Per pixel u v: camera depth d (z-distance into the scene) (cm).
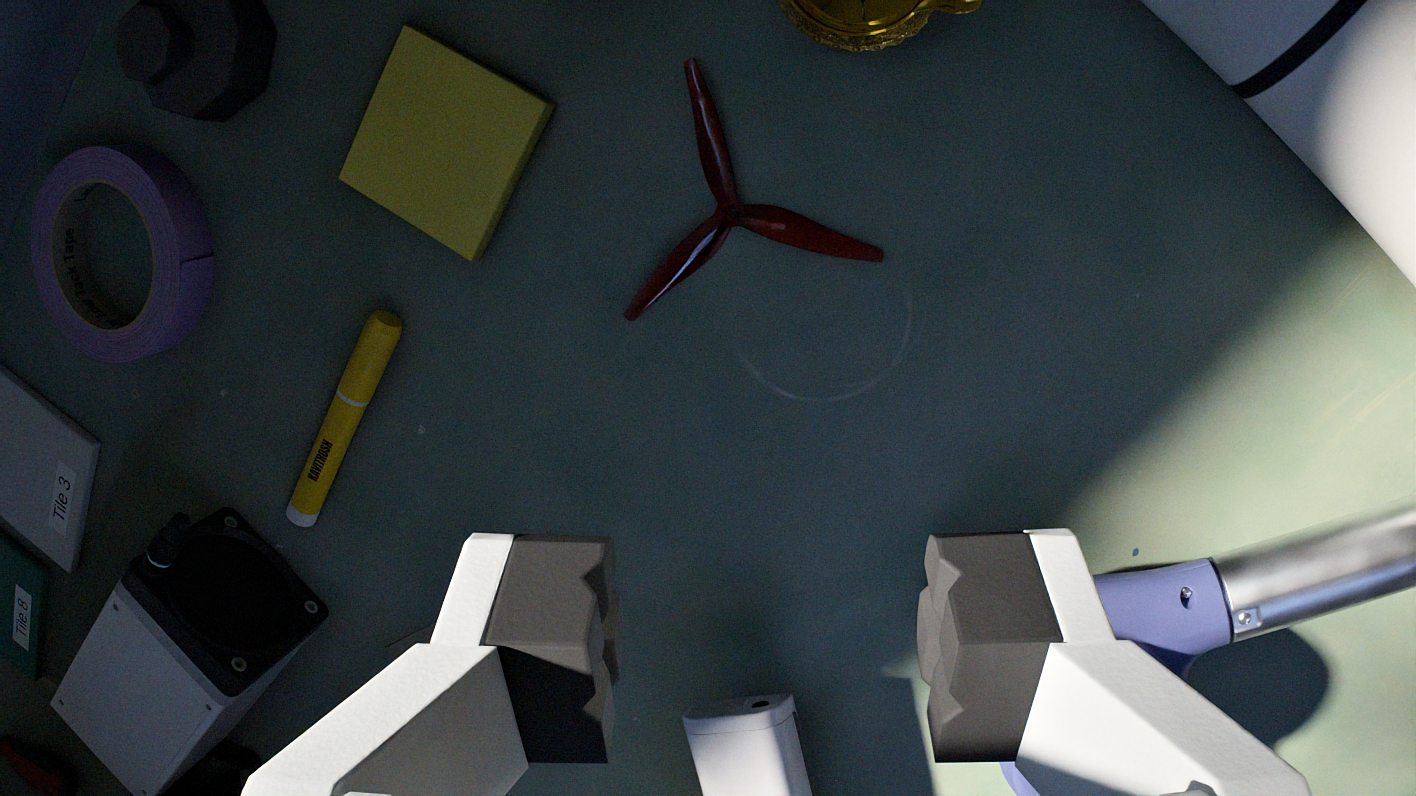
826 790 44.9
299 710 51.8
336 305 44.2
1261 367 35.2
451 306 42.7
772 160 37.8
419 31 38.7
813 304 38.9
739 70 37.1
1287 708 38.4
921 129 36.1
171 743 44.1
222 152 43.6
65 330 45.8
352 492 46.7
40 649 56.4
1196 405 36.2
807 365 39.6
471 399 43.7
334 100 41.5
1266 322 34.7
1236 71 28.8
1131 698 7.3
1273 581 31.9
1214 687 39.0
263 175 43.3
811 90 36.7
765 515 41.8
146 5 36.7
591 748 9.1
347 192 42.5
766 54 36.7
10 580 54.9
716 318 40.0
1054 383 37.4
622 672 45.7
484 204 40.0
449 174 40.0
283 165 42.9
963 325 37.7
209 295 45.8
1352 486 35.3
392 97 39.7
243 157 43.3
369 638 49.0
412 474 45.6
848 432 40.0
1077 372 37.1
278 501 48.1
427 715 7.7
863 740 43.7
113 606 42.6
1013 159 35.5
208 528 46.5
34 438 50.8
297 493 45.8
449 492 45.3
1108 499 38.0
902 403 39.1
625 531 43.6
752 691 44.3
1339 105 26.6
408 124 39.9
